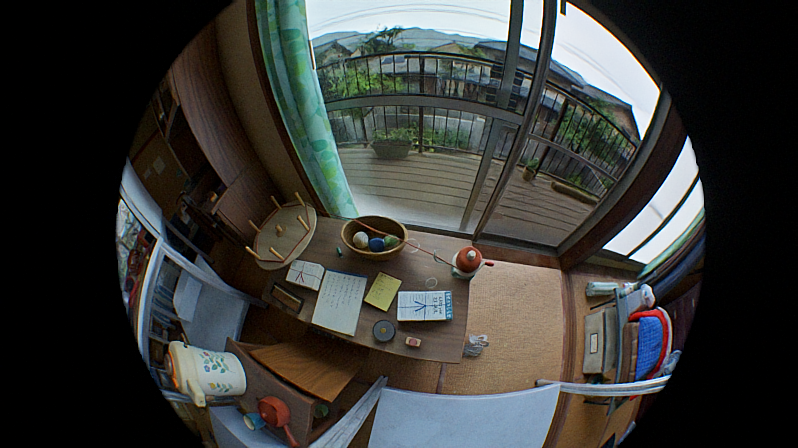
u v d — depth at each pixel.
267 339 0.712
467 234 1.059
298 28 0.166
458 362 0.451
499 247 1.082
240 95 0.308
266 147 0.584
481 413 0.394
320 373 0.454
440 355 0.469
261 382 0.274
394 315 0.548
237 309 0.593
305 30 0.179
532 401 0.377
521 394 0.413
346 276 0.617
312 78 0.337
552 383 0.441
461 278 0.595
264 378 0.287
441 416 0.406
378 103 0.492
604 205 0.560
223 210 0.464
